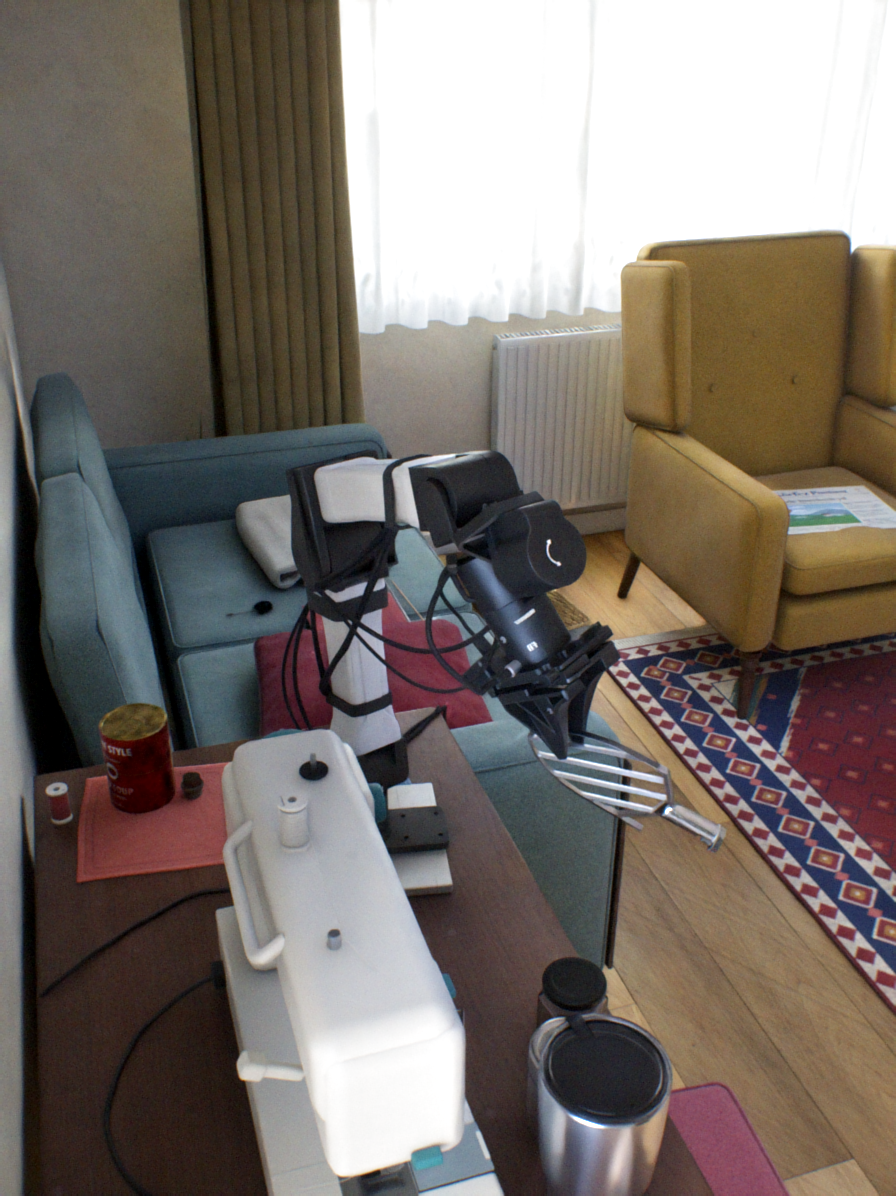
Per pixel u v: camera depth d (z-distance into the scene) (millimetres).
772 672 3154
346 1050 781
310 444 3007
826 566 2759
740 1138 1372
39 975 1211
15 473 2302
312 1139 943
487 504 981
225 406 3064
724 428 3258
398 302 3280
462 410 3614
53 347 3165
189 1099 1077
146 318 3204
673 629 3377
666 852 2521
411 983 820
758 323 3202
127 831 1412
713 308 3150
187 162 3055
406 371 3501
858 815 2618
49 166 2962
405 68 2964
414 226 3131
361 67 2912
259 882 968
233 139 2776
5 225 2994
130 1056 1119
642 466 3145
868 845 2528
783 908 2370
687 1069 2022
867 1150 1883
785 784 2718
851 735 2893
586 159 3188
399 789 1462
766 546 2683
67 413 2420
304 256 2951
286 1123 956
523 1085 1090
